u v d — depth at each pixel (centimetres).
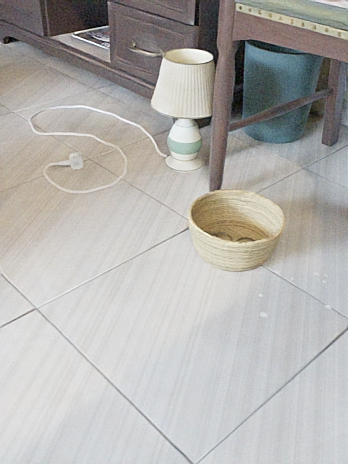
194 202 107.9
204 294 98.4
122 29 160.1
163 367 84.2
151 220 117.6
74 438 73.5
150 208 121.6
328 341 89.9
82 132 153.0
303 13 89.3
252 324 92.5
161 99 123.6
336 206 124.8
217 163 119.4
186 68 118.5
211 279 102.0
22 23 202.6
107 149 144.8
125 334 89.7
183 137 131.0
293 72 137.1
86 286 99.2
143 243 110.6
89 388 80.5
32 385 80.6
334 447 73.7
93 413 76.9
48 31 194.9
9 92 176.1
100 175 133.1
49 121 158.5
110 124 158.1
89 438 73.6
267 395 80.5
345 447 73.8
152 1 145.6
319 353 87.9
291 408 78.7
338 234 115.6
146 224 116.3
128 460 71.1
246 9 97.2
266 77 139.6
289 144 151.1
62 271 102.5
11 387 80.2
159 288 99.4
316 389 81.7
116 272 102.8
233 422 76.5
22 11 199.1
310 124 162.8
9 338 88.1
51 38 194.9
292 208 123.5
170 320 92.7
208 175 134.9
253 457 72.1
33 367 83.4
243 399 79.8
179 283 100.7
